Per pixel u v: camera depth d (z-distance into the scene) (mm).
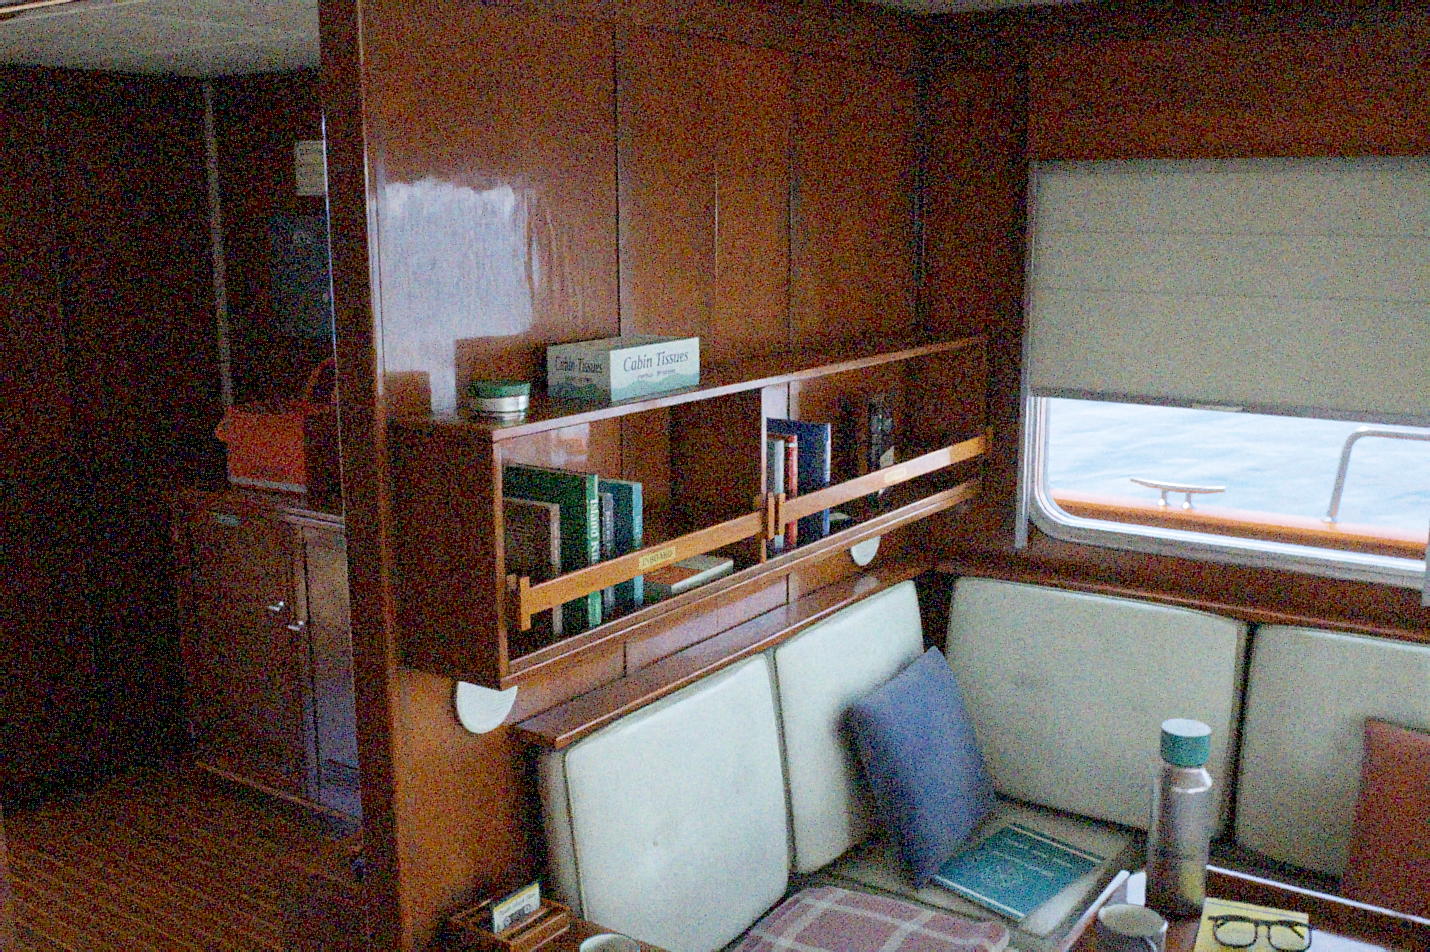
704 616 2444
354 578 1838
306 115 3979
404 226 1782
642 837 2107
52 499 3934
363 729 1876
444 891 1971
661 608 2028
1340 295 2482
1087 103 2653
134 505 4152
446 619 1796
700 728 2227
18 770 3930
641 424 2237
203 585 3865
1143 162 2650
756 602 2581
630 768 2094
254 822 3857
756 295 2474
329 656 3599
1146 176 2647
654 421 2265
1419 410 2435
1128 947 1656
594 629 1905
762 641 2447
